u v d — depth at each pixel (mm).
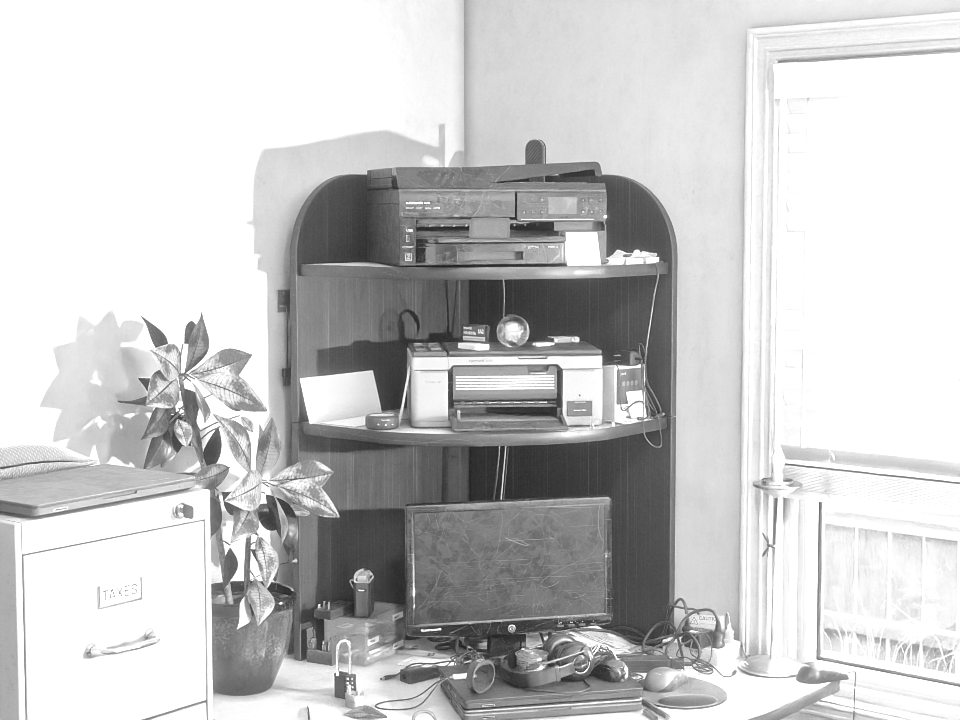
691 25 3832
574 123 4059
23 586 2480
